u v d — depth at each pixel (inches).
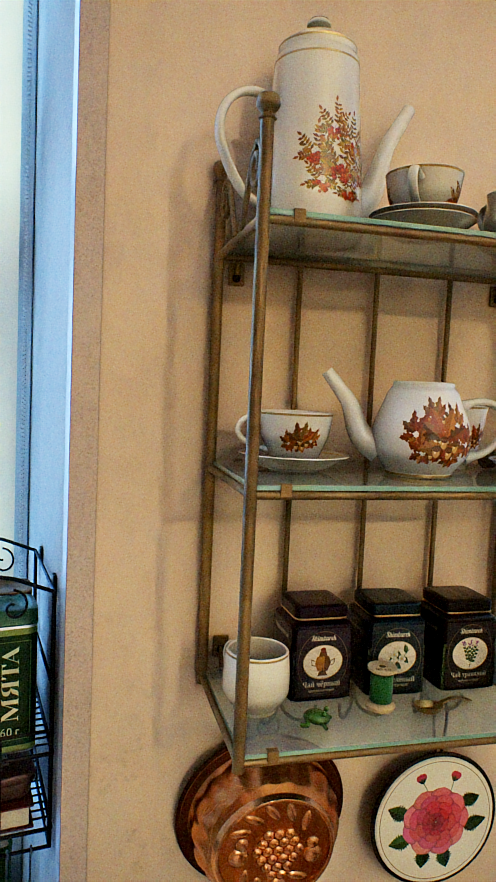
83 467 28.13
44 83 37.65
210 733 30.59
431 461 24.97
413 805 31.89
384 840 31.66
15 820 30.81
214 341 28.36
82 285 27.48
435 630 28.82
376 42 29.63
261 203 21.31
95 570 28.71
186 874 30.91
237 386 29.48
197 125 28.10
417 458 24.97
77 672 28.82
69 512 28.15
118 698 29.43
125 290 27.99
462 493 24.01
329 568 31.29
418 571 32.41
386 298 30.79
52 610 30.25
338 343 30.43
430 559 31.85
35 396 40.37
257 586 30.52
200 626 29.38
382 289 30.71
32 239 41.69
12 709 30.31
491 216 24.51
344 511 31.22
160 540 29.26
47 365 35.23
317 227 21.93
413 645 27.88
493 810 33.09
